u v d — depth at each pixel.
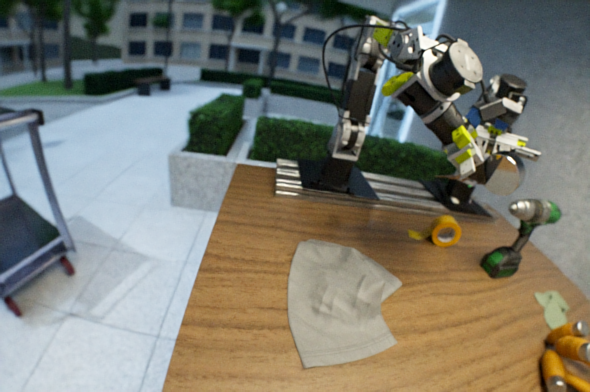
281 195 0.670
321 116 5.780
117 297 1.070
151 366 0.831
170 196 1.804
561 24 0.907
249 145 2.020
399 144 1.859
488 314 0.390
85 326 0.882
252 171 0.789
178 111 4.684
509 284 0.476
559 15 0.903
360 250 0.526
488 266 0.505
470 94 1.881
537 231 1.177
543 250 1.112
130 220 1.607
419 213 0.716
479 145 0.400
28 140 2.486
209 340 0.297
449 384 0.268
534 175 1.238
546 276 0.518
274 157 1.795
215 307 0.346
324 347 0.314
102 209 1.639
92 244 1.328
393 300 0.409
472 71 0.246
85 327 0.878
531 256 0.606
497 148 0.381
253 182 0.723
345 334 0.337
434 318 0.378
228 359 0.279
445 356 0.310
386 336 0.339
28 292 0.903
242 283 0.397
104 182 1.963
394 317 0.375
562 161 1.029
